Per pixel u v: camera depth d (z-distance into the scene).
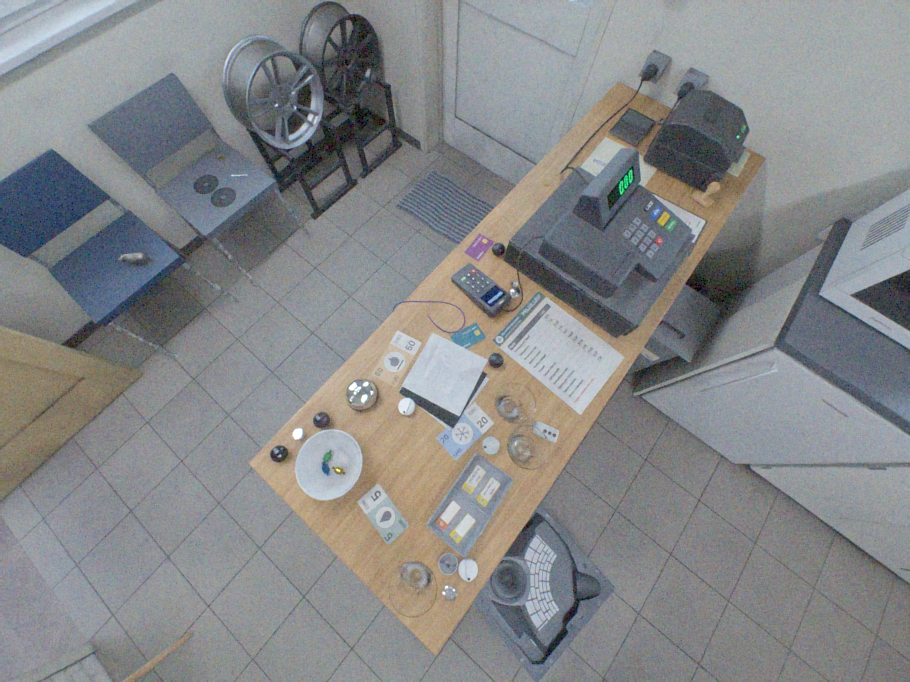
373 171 2.359
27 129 1.284
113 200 1.571
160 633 1.475
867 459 1.131
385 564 0.759
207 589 1.534
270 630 1.486
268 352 1.914
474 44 1.769
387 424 0.861
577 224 0.859
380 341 0.935
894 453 1.044
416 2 1.616
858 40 0.877
